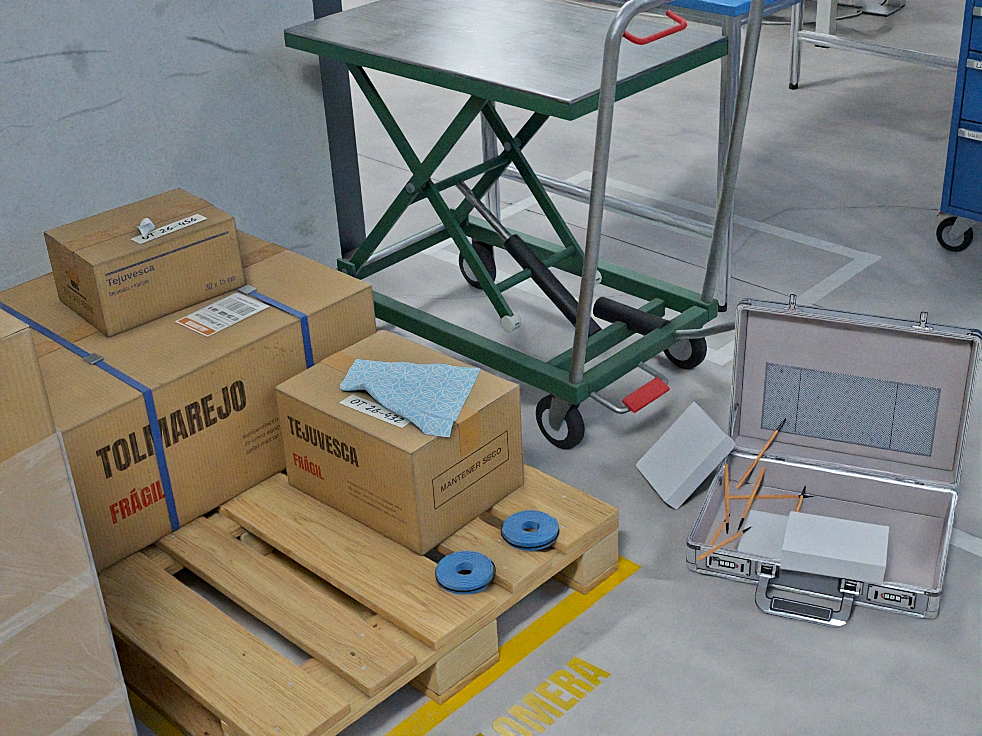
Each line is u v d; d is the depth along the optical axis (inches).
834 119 178.85
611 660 90.42
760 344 103.54
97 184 113.65
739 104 107.66
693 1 119.72
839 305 132.90
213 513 99.42
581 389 107.95
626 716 85.82
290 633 86.08
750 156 168.72
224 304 101.15
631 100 189.57
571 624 93.81
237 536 98.12
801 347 102.33
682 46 105.38
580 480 109.00
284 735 78.17
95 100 110.95
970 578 95.75
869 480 102.67
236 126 122.36
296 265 106.60
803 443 105.65
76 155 111.29
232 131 122.21
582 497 97.31
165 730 86.71
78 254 96.40
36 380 59.52
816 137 173.36
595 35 109.20
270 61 122.81
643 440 113.64
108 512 91.32
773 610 93.25
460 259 139.86
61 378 92.64
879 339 99.66
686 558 97.96
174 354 94.82
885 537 94.32
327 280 103.94
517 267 144.19
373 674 82.29
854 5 225.38
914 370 99.60
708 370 123.21
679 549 100.50
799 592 95.02
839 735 83.38
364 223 150.20
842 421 103.55
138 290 97.71
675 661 90.00
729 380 121.46
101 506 90.71
